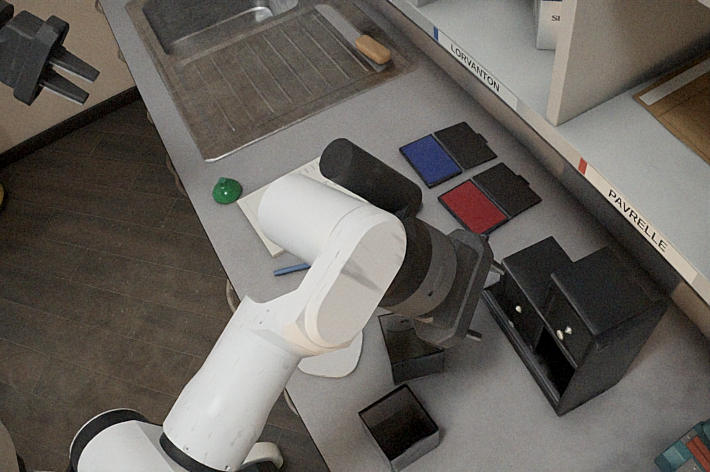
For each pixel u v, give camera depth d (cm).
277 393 47.2
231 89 132.5
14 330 209.7
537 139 106.7
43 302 215.5
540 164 109.4
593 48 49.9
